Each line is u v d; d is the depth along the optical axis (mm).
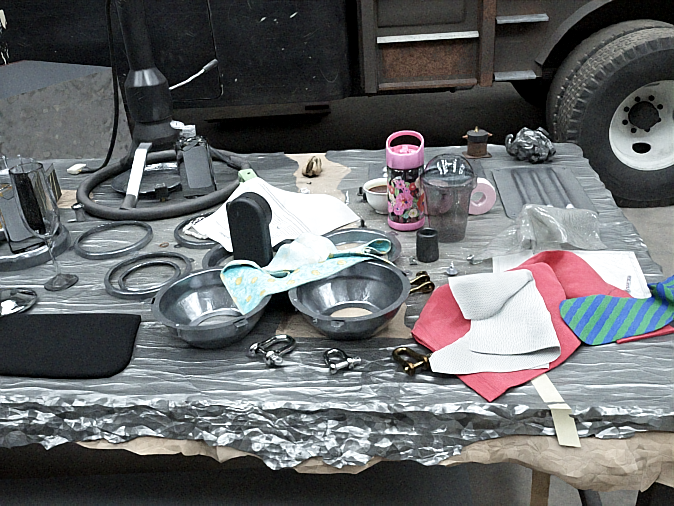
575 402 774
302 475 1374
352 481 1350
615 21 3192
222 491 1354
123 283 1094
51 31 2946
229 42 2912
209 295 1015
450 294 953
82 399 847
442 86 3145
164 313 950
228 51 2933
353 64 3365
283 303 1022
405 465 1378
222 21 2870
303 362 882
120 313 1012
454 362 831
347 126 4545
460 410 781
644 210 3026
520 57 3103
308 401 810
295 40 2887
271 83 2998
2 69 2675
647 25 2922
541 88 4437
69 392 861
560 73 3150
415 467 1371
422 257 1100
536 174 1391
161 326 987
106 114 2545
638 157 3065
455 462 790
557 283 948
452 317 934
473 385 807
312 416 807
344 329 878
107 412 845
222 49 2930
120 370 891
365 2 2963
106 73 2506
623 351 854
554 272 1002
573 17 2987
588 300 912
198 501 1341
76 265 1189
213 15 2861
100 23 2913
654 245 2724
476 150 1525
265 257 1099
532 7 2993
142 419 838
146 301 939
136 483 1387
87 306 1055
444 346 880
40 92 2294
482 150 1526
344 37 2949
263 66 2957
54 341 955
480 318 908
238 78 2995
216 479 1381
